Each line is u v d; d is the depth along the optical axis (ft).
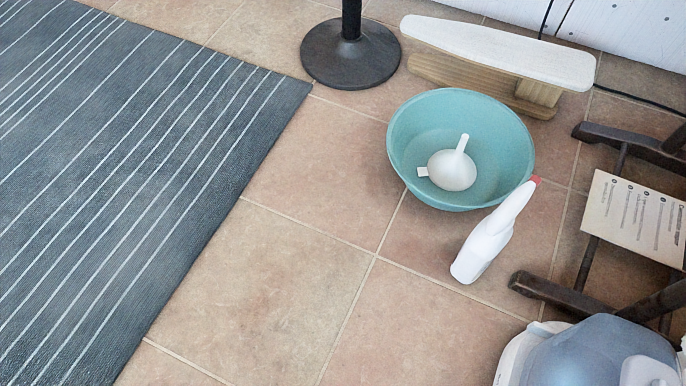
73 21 3.668
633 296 2.571
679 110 3.310
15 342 2.370
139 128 3.123
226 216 2.798
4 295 2.500
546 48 3.067
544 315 2.506
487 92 3.303
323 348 2.396
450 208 2.702
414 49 3.605
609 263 2.674
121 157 2.994
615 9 3.327
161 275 2.558
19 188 2.858
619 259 2.688
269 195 2.881
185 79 3.363
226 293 2.544
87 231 2.710
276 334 2.431
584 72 2.953
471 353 2.395
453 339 2.431
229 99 3.267
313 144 3.098
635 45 3.477
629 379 1.374
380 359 2.372
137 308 2.458
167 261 2.602
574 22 3.538
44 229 2.713
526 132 2.814
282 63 3.500
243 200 2.859
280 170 2.982
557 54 3.038
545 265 2.661
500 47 3.065
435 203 2.685
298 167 2.997
